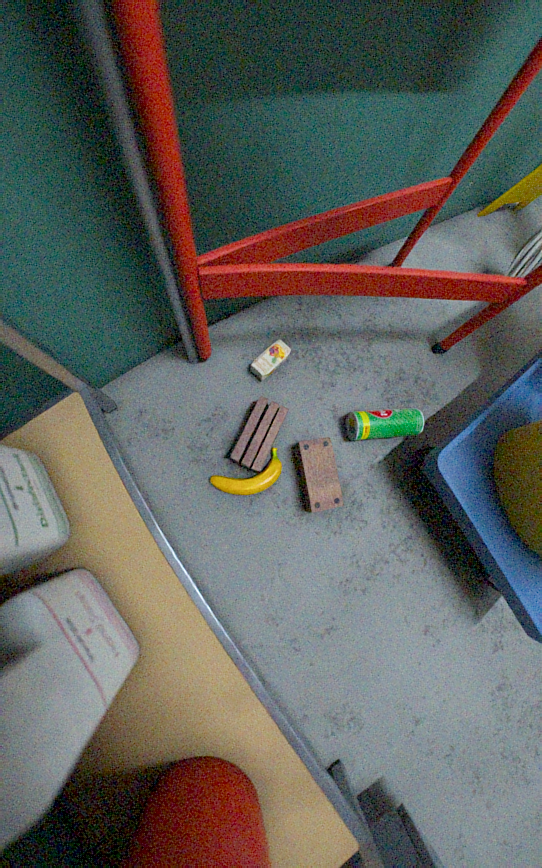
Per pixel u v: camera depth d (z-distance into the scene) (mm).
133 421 592
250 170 344
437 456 449
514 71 393
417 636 528
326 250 633
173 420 598
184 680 367
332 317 686
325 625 524
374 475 602
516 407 508
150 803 289
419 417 569
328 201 480
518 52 361
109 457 435
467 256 792
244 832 253
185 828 242
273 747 352
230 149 303
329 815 332
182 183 239
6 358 374
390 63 292
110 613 359
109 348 510
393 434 576
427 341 695
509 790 460
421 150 471
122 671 306
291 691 490
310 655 509
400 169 493
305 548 558
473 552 576
